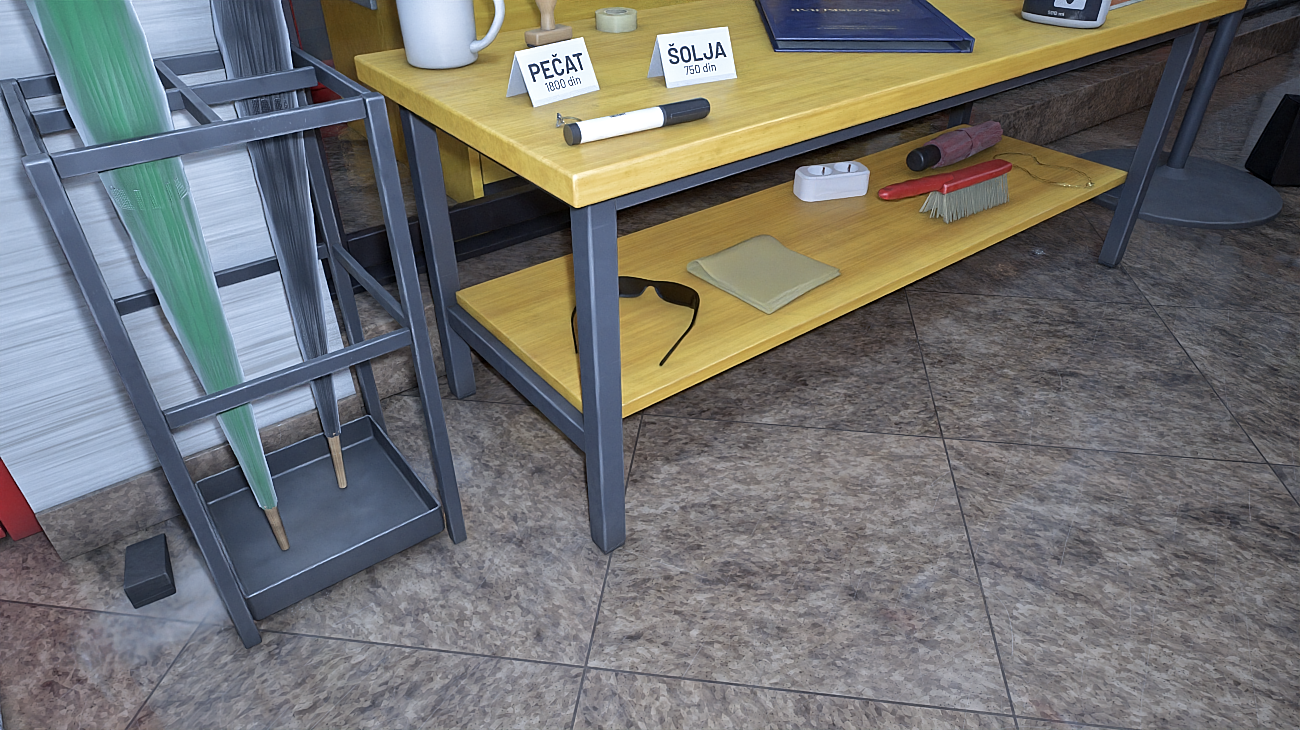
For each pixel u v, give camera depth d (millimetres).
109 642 810
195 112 627
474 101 758
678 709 748
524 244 1274
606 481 841
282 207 793
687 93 777
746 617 833
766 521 944
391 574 880
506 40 955
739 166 758
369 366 1002
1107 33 999
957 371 1194
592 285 707
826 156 1590
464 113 728
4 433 809
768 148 720
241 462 789
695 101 699
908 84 804
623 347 940
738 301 1026
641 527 937
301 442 989
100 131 551
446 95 773
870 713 744
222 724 737
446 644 807
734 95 771
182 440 925
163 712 747
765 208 1263
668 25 1018
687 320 989
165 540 913
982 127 1438
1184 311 1334
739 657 794
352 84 663
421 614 837
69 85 532
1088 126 2083
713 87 793
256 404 960
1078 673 778
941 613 836
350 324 961
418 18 816
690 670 782
